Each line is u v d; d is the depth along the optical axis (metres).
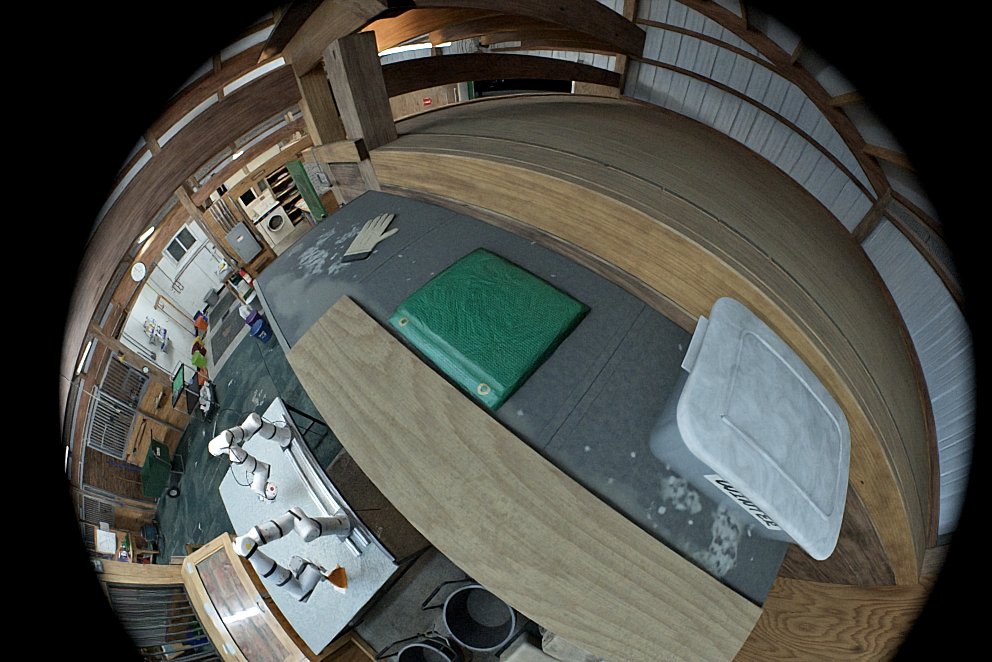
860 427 0.223
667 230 0.338
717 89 0.993
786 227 0.482
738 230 0.392
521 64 0.925
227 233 1.795
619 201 0.355
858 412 0.219
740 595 0.262
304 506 1.439
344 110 0.398
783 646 0.474
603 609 0.279
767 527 0.257
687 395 0.248
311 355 0.430
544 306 0.461
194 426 2.384
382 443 0.368
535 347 0.426
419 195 0.644
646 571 0.298
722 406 0.242
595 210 0.396
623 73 1.421
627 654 0.245
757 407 0.241
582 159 0.440
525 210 0.494
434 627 1.718
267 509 1.393
